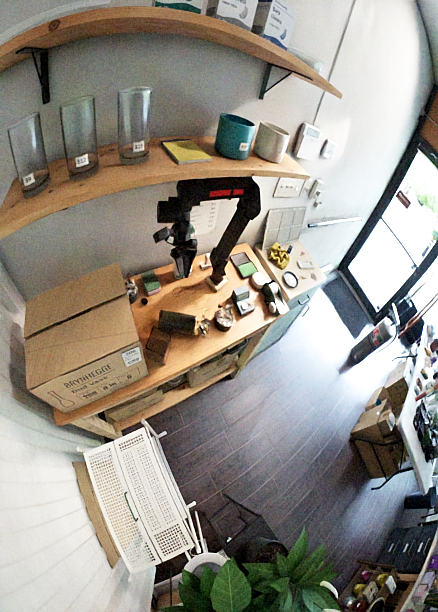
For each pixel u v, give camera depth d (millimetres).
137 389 654
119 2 185
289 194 1078
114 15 131
